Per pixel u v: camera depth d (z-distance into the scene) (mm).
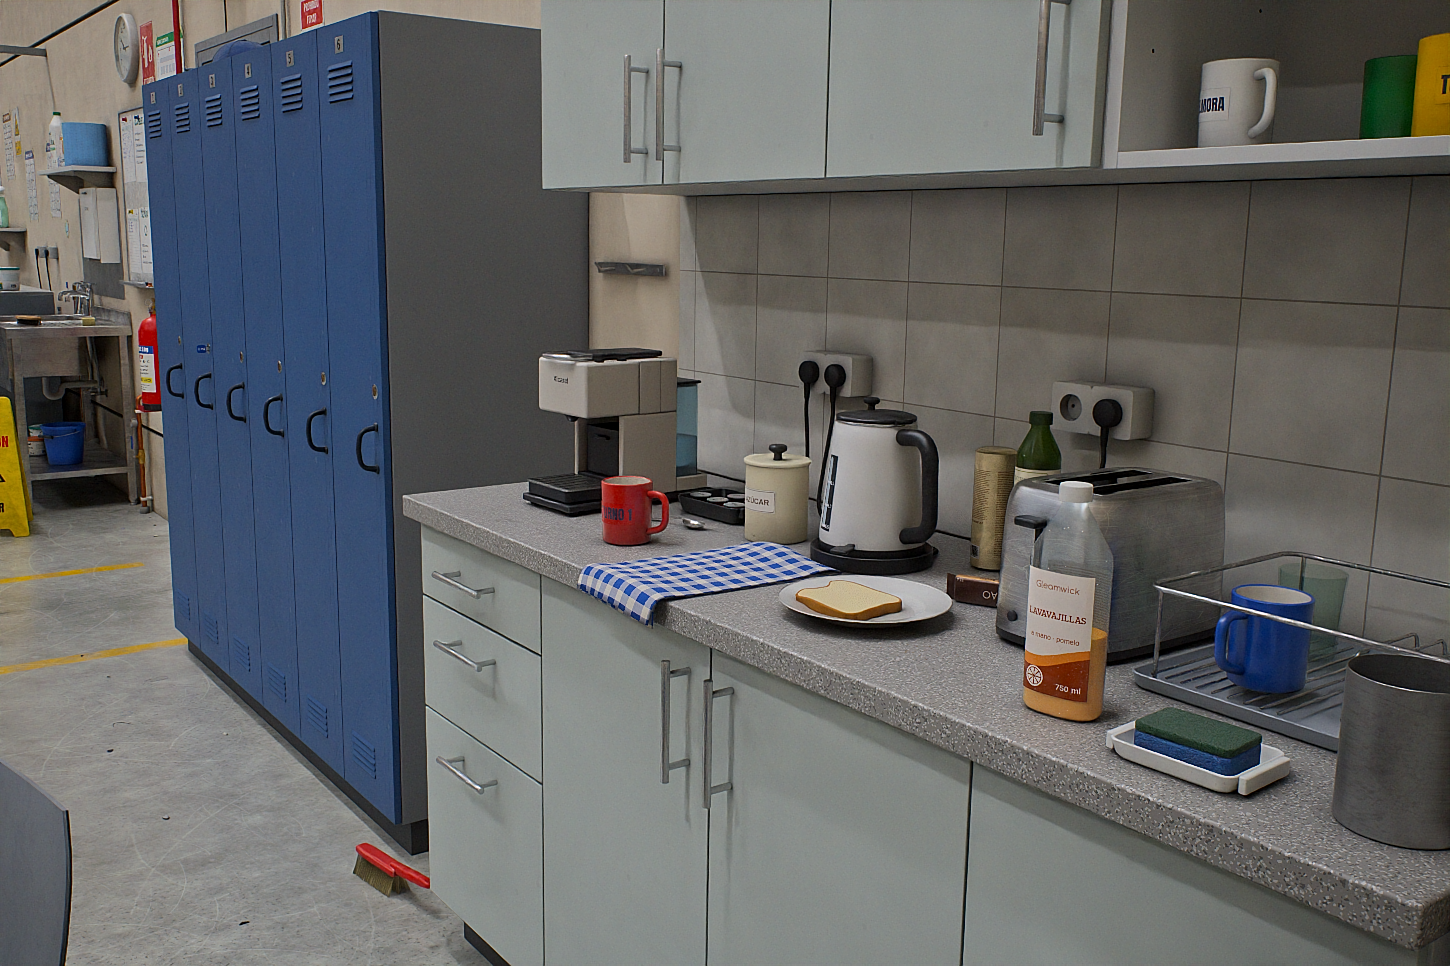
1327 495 1618
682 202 2647
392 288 2707
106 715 3762
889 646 1543
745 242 2495
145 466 6525
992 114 1572
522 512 2256
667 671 1715
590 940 2036
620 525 2014
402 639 2842
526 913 2208
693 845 1776
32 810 1352
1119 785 1161
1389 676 1118
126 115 6123
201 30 5121
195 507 3977
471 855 2366
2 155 8940
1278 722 1278
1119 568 1465
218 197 3500
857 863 1504
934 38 1635
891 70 1699
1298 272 1621
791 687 1571
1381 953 1013
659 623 1737
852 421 1876
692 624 1675
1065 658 1299
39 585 5116
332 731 3173
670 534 2107
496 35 2757
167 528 6123
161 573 5321
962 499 2108
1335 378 1596
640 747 1863
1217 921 1128
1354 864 1017
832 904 1548
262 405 3368
